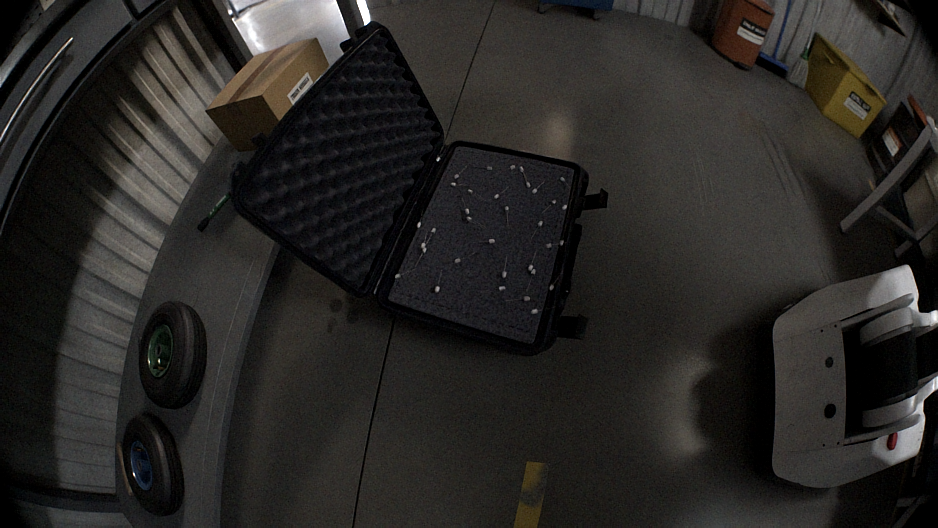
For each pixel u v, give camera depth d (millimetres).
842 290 382
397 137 640
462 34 1291
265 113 645
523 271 617
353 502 581
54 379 277
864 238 645
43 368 239
